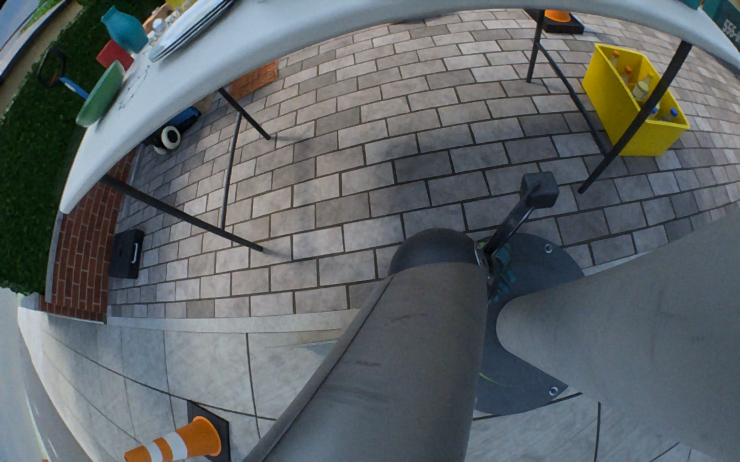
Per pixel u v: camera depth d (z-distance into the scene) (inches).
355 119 42.09
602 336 6.03
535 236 28.95
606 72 25.77
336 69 47.28
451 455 2.29
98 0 30.85
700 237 3.09
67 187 13.08
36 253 30.26
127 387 41.34
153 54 9.86
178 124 54.89
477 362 3.92
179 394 36.99
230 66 8.31
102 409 43.05
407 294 4.52
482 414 26.67
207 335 38.42
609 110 28.49
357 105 42.91
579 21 38.01
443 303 4.35
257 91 51.98
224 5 9.62
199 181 48.68
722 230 2.25
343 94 44.57
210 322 38.81
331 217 38.12
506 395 25.09
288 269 37.70
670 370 2.79
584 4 5.67
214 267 41.52
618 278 6.50
